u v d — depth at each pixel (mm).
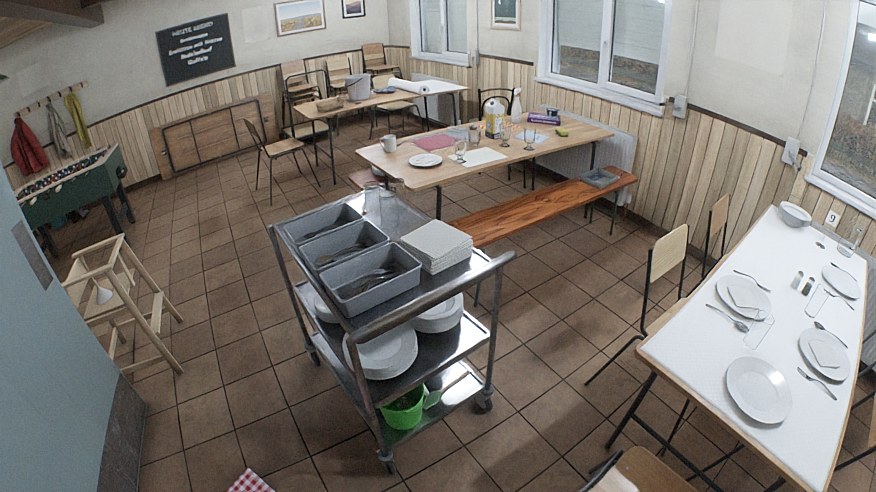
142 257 2844
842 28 1044
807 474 581
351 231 1280
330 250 1259
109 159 2645
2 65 2259
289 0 4203
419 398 1448
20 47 2333
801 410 734
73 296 1404
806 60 1330
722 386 864
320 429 1624
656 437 1216
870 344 1325
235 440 1541
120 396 1397
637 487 921
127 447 1297
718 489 982
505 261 1056
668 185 2582
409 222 1413
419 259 1171
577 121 2880
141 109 3812
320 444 1559
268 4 4081
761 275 1240
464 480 1417
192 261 2756
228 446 1511
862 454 623
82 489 873
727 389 853
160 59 3631
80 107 3207
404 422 1351
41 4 1349
